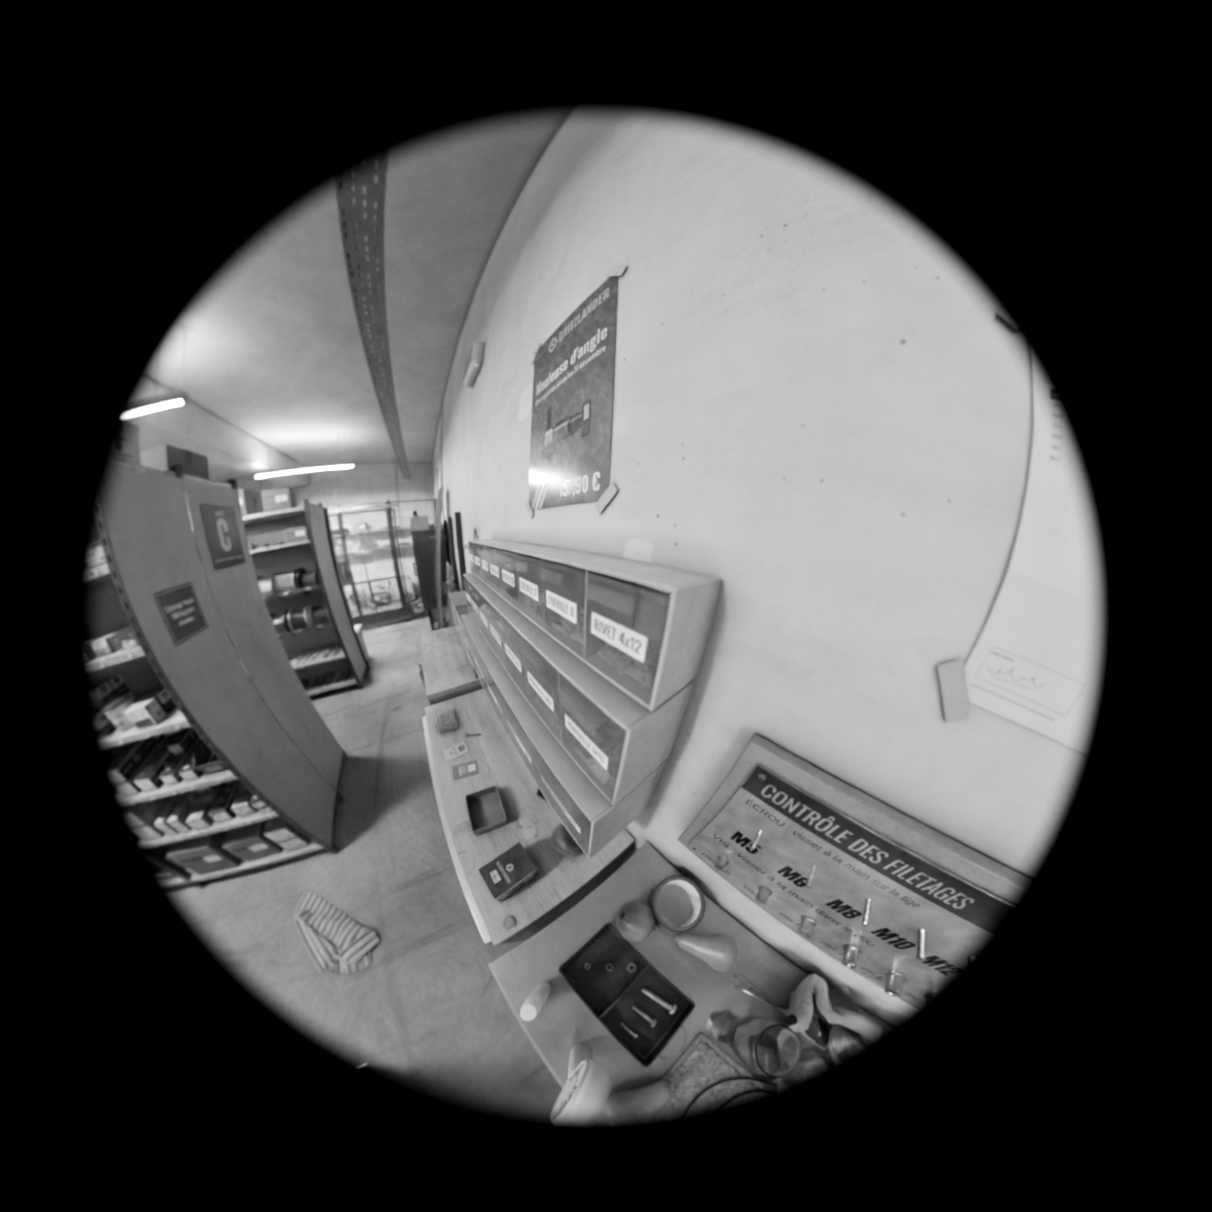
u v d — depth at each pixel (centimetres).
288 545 113.3
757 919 20.7
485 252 45.7
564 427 36.4
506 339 48.3
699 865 31.2
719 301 12.1
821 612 15.4
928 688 8.7
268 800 38.4
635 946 22.2
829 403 10.3
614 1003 12.5
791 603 17.4
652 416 23.2
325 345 64.9
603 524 34.7
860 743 13.1
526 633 36.9
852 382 8.4
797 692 17.8
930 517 7.5
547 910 30.7
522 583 39.8
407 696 192.3
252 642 56.0
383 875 60.9
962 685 6.5
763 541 18.2
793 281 6.9
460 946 44.0
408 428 241.4
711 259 9.8
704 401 18.1
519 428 50.8
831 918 10.0
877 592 11.6
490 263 49.4
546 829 49.2
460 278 58.1
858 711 13.3
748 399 15.0
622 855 48.9
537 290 31.4
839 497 12.3
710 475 20.4
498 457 66.0
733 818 21.7
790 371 11.3
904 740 10.0
